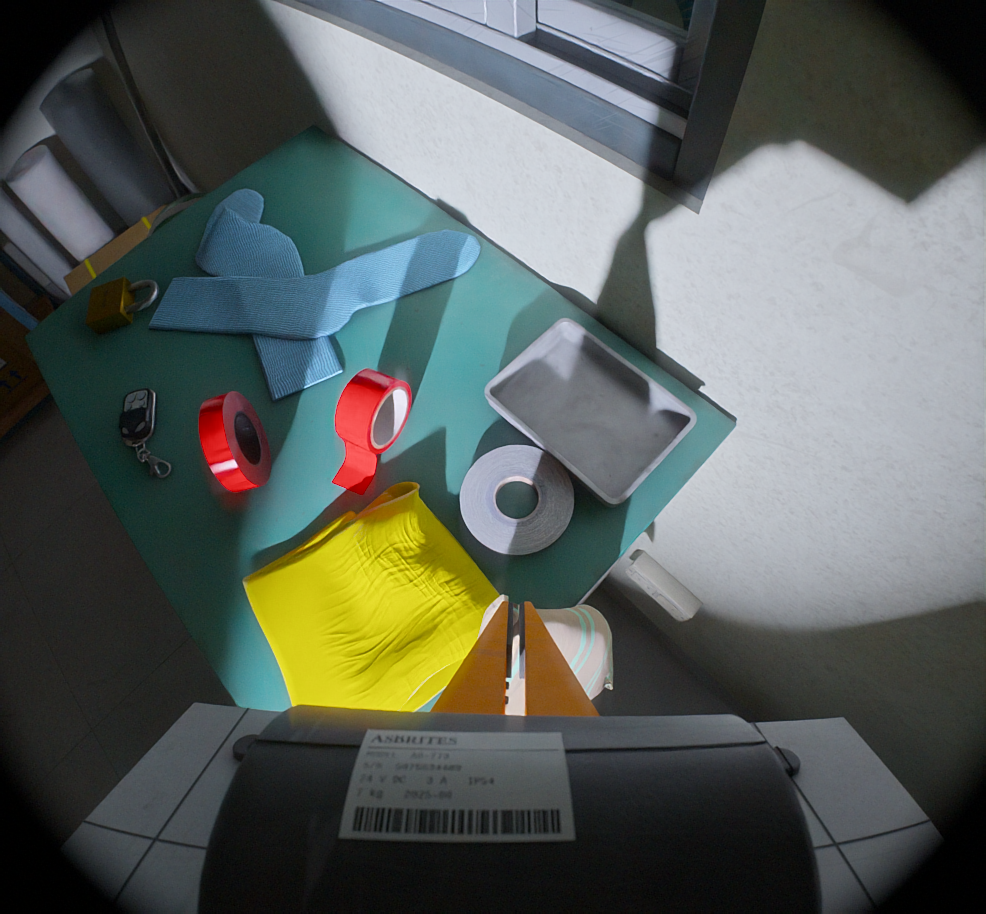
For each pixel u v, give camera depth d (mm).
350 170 564
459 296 481
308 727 68
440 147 459
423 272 490
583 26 316
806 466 391
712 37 230
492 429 424
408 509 379
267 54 569
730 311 343
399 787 58
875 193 217
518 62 335
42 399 1474
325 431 433
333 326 469
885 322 259
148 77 1084
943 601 362
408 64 403
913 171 197
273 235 522
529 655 161
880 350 273
